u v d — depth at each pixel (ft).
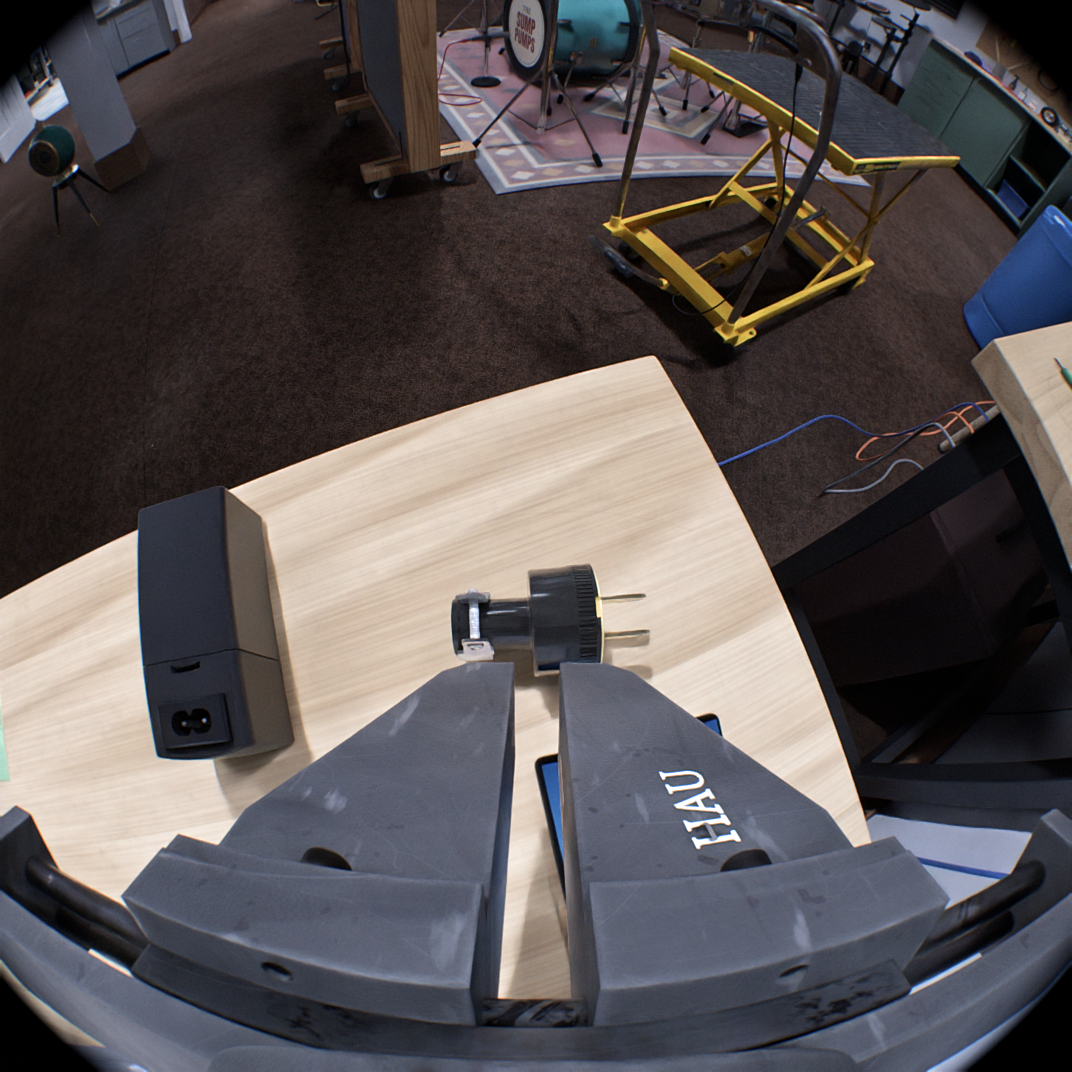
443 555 0.672
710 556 0.696
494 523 0.691
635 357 3.856
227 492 0.550
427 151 3.791
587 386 0.772
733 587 0.684
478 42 6.197
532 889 0.540
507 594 0.661
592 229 4.355
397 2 2.277
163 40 6.626
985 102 4.810
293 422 3.487
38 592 0.596
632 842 0.180
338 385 3.608
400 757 0.243
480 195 4.448
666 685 0.635
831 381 3.980
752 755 0.609
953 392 4.170
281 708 0.557
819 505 3.559
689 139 5.204
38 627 0.577
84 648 0.580
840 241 4.042
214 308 3.828
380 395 3.597
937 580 1.991
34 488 3.154
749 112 5.843
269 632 0.588
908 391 4.070
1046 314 3.368
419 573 0.662
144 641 0.470
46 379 3.524
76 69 2.557
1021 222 5.839
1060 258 2.794
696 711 0.626
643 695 0.315
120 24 5.212
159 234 4.211
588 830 0.189
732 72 2.228
